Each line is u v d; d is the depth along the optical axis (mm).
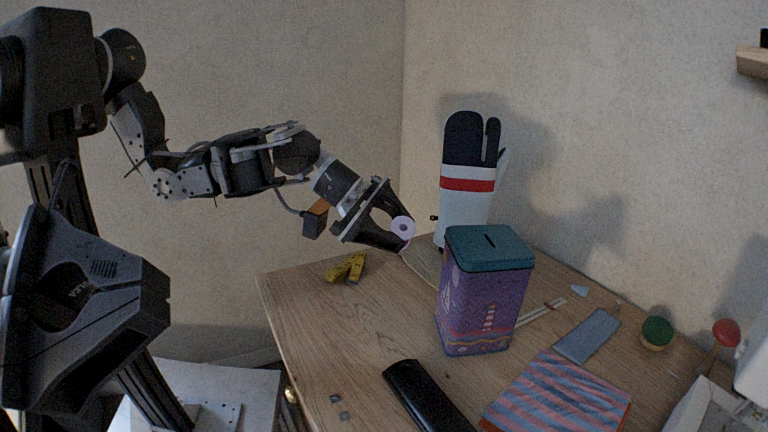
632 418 296
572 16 530
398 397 371
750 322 295
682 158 408
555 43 589
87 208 312
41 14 158
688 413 210
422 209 1178
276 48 877
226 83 844
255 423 567
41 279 77
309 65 948
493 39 737
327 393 379
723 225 349
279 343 456
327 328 494
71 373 78
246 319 1156
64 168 118
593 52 517
